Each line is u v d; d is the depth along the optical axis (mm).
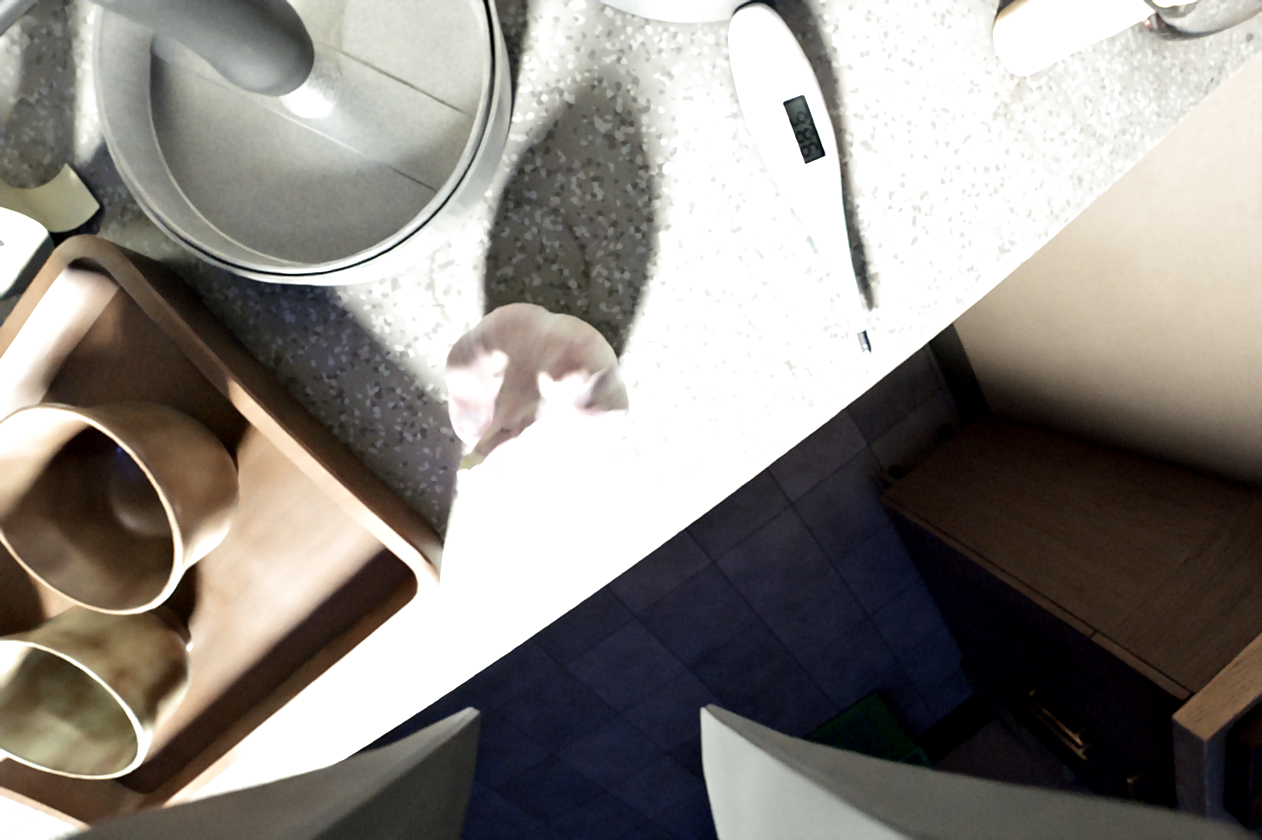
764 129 127
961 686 1519
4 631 134
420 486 150
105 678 101
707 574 1217
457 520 154
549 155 130
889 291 156
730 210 142
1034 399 903
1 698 103
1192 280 476
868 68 136
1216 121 360
